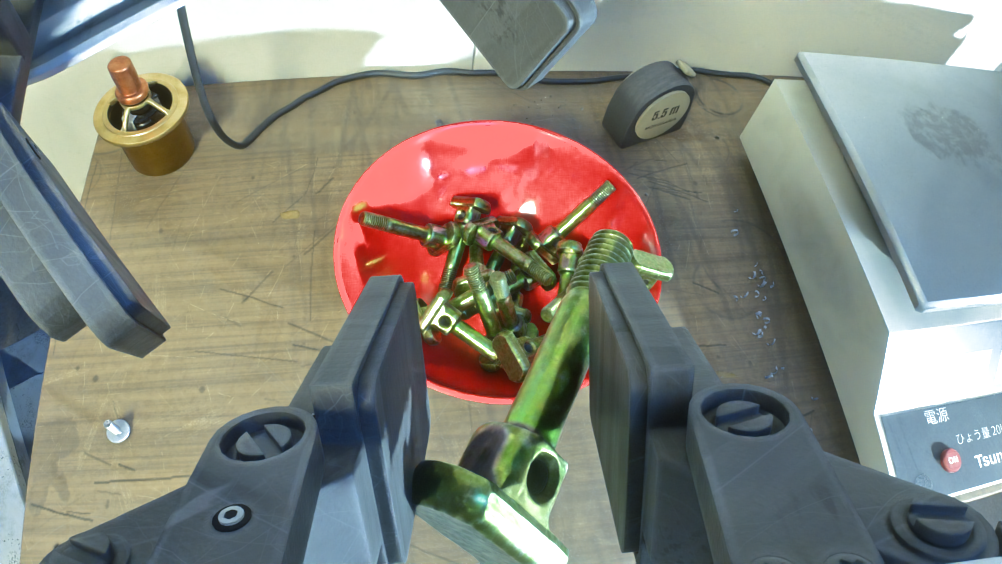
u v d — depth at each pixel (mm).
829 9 544
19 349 917
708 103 578
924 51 602
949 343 384
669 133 552
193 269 440
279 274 446
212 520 52
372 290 97
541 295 446
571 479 398
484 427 103
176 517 52
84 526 349
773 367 451
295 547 52
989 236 387
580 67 584
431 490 88
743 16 546
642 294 89
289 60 528
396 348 87
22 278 78
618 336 80
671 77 491
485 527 87
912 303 363
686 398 70
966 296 360
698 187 525
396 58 546
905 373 383
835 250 422
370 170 404
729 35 566
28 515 346
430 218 447
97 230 97
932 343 381
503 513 89
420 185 437
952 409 398
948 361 388
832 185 427
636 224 415
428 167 436
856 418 408
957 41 590
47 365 393
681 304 468
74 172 604
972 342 389
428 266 443
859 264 398
